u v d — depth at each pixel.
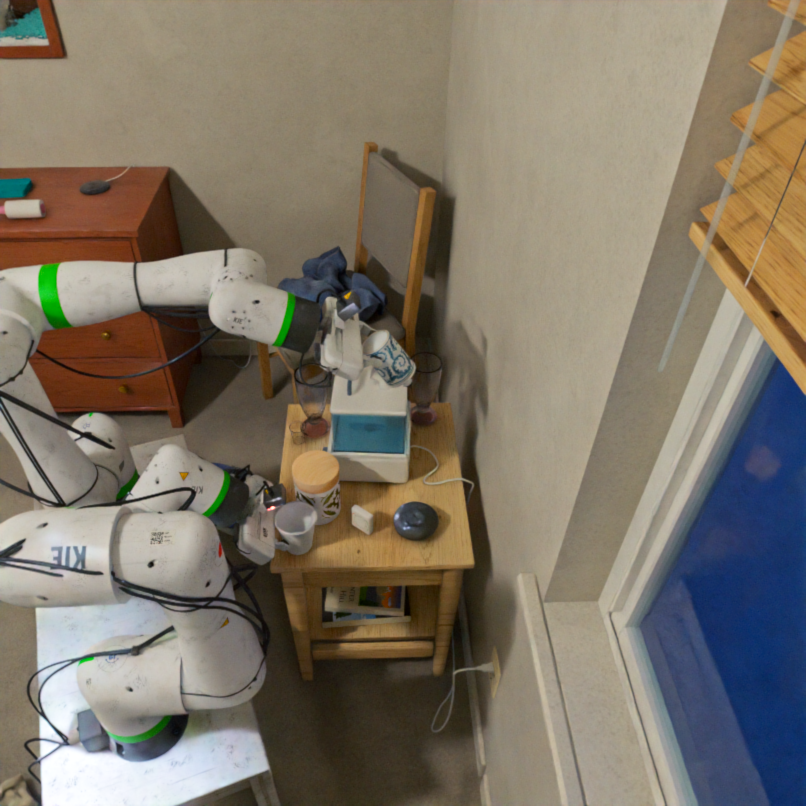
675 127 0.602
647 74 0.659
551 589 1.060
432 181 2.417
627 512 0.936
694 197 0.621
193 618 0.904
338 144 2.311
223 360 2.863
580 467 0.889
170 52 2.087
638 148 0.686
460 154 1.940
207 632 0.951
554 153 0.989
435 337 2.692
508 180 1.306
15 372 1.141
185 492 1.264
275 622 1.971
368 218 2.315
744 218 0.576
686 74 0.579
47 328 1.276
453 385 2.162
